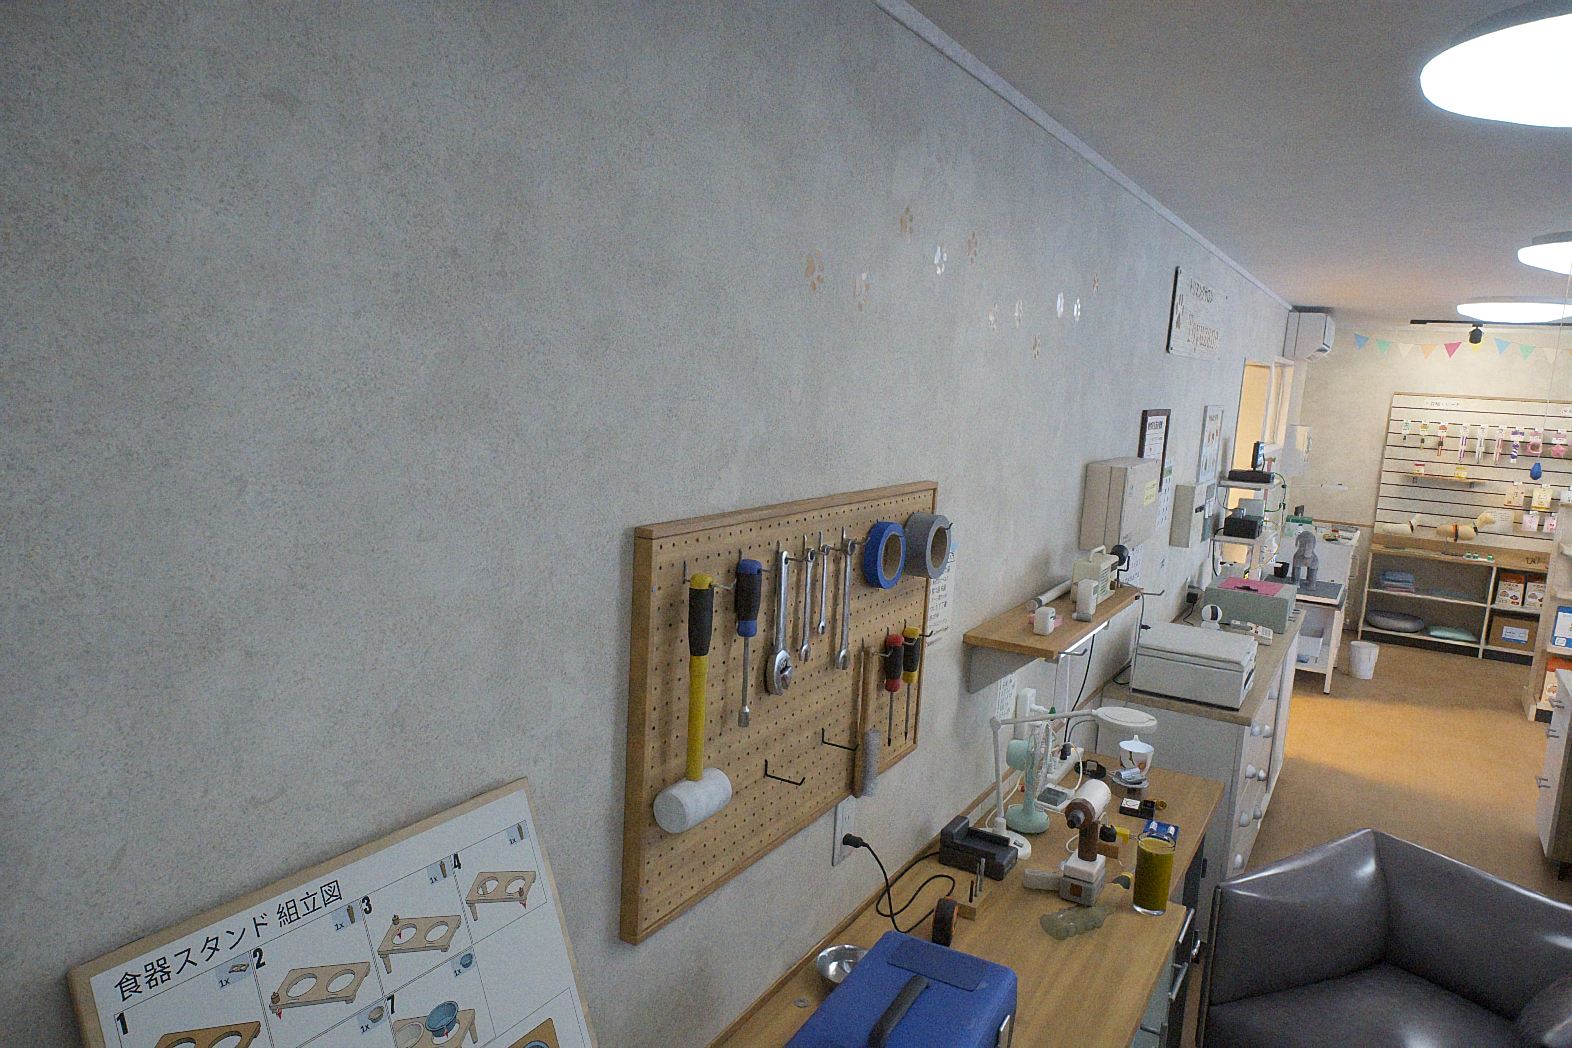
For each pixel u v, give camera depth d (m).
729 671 1.434
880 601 1.837
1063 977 1.808
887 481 1.853
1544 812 4.441
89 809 0.754
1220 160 2.674
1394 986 2.497
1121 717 2.286
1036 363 2.495
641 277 1.203
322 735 0.913
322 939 0.889
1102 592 2.691
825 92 1.503
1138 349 3.383
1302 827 4.619
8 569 0.691
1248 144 2.486
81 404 0.715
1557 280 4.782
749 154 1.359
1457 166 2.599
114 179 0.716
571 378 1.124
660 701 1.302
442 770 1.037
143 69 0.723
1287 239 3.971
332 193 0.856
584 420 1.151
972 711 2.413
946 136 1.883
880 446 1.810
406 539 0.963
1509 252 3.996
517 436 1.067
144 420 0.752
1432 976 2.563
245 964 0.833
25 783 0.716
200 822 0.827
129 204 0.726
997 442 2.328
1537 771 5.521
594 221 1.125
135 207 0.729
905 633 1.927
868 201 1.658
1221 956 2.469
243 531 0.826
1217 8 1.615
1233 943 2.461
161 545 0.773
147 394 0.751
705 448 1.357
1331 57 1.818
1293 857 2.626
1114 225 2.938
